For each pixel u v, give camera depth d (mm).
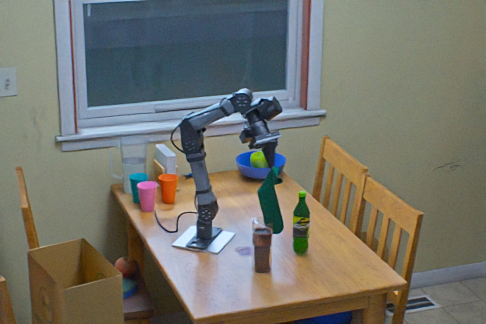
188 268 3382
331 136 4435
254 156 4222
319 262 3439
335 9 4236
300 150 4403
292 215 3826
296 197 4001
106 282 3142
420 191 4707
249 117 3378
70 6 3833
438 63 4507
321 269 3388
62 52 3870
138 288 3829
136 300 3754
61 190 4069
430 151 4651
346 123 4441
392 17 4346
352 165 3934
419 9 4380
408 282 3500
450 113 4621
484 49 4570
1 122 3887
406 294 3515
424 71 4495
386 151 4565
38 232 4094
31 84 3880
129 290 3772
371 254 3505
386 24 4346
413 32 4408
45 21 3818
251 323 3206
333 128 4425
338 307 3307
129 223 4082
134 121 4149
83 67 4001
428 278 4887
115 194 4033
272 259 3457
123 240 4243
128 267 3896
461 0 4440
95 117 4089
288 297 3194
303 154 4415
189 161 3466
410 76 4477
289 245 3568
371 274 3357
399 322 3545
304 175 4453
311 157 4435
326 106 4376
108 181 4129
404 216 3506
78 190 4095
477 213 4872
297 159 4413
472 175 4784
